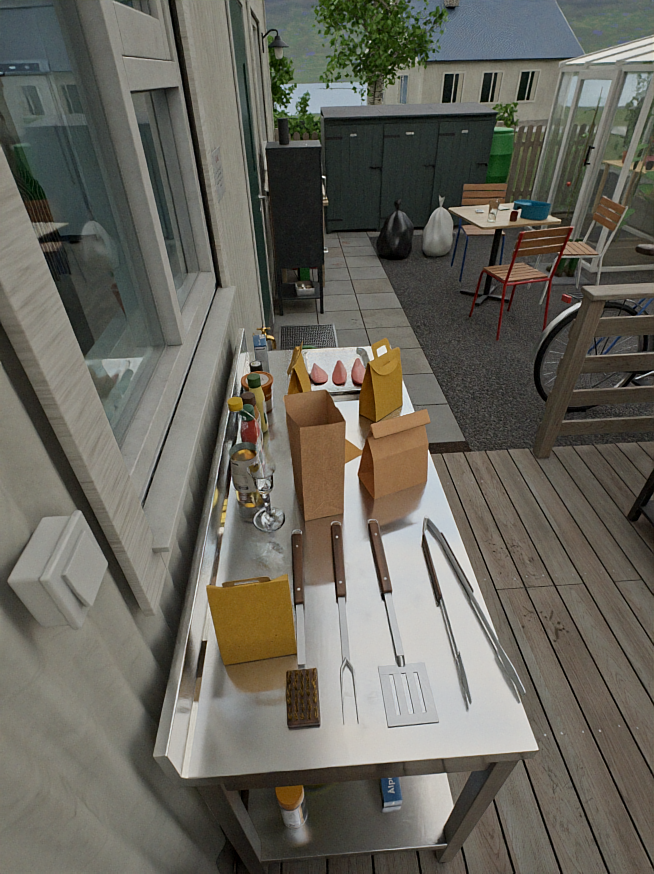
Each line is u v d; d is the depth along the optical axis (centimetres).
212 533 101.3
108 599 62.1
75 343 51.9
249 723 77.1
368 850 114.4
